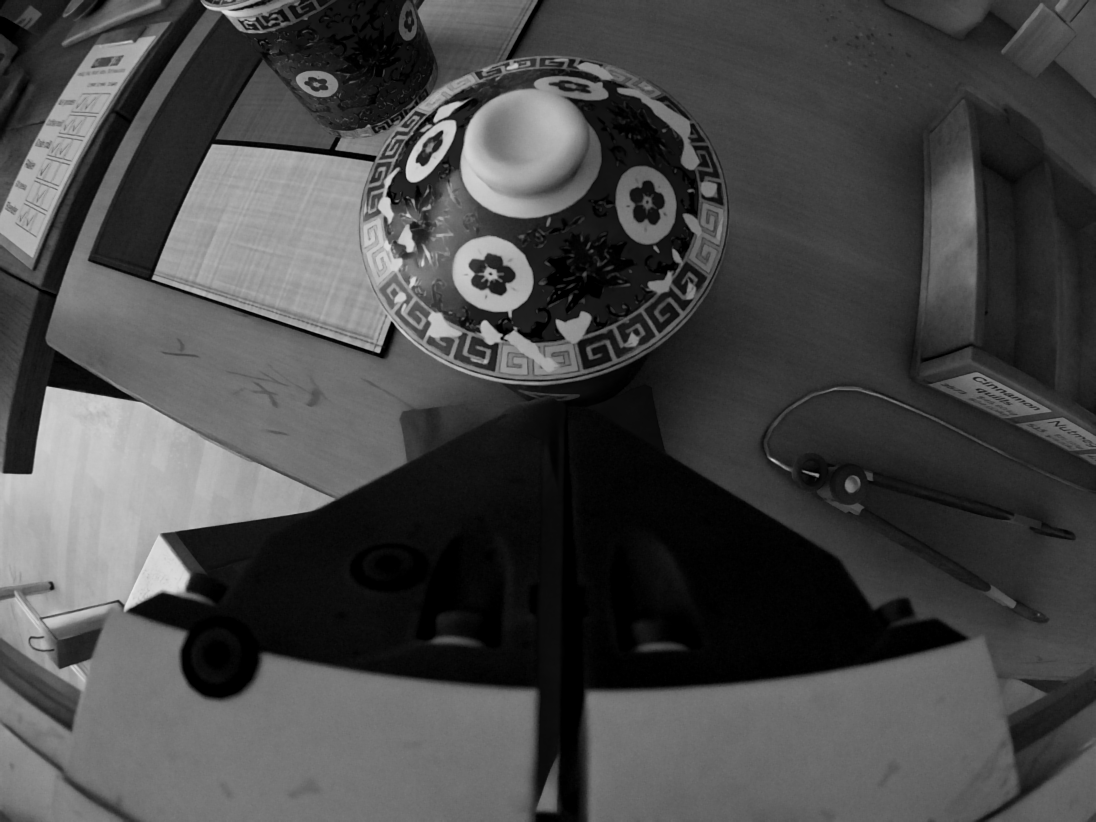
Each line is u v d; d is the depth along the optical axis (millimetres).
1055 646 190
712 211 108
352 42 177
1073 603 192
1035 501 203
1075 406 158
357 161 246
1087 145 217
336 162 247
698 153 109
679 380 225
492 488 71
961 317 176
